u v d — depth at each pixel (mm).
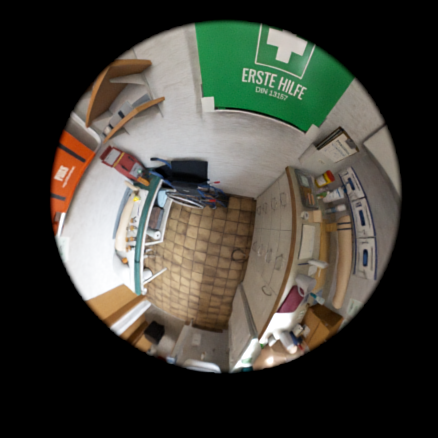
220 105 152
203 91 109
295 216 354
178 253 984
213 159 613
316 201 364
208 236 1115
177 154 580
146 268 742
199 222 1187
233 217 1223
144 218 566
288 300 152
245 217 1223
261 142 385
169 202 1047
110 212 382
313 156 266
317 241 279
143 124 253
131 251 399
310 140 237
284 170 540
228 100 134
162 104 180
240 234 1131
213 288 781
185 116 274
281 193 531
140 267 390
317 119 87
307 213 323
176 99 177
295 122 135
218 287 792
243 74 60
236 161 594
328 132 140
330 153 185
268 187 846
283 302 154
